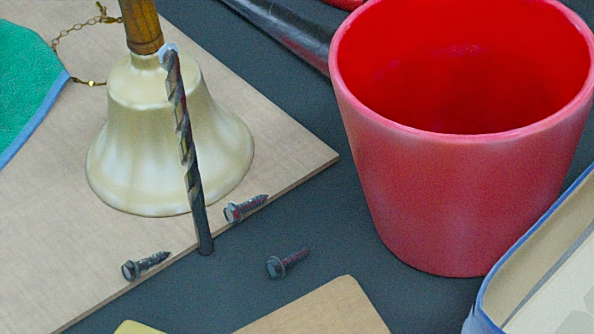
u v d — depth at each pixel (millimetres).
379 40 531
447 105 563
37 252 559
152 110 547
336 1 676
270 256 551
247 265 548
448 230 499
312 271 542
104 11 689
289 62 651
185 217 567
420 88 556
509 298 466
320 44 658
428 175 473
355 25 516
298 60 651
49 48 655
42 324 528
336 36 507
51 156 606
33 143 614
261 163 589
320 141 597
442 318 516
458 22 538
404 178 482
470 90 557
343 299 489
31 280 547
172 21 686
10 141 613
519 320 466
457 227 496
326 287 493
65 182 591
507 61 541
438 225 498
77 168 598
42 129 622
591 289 478
